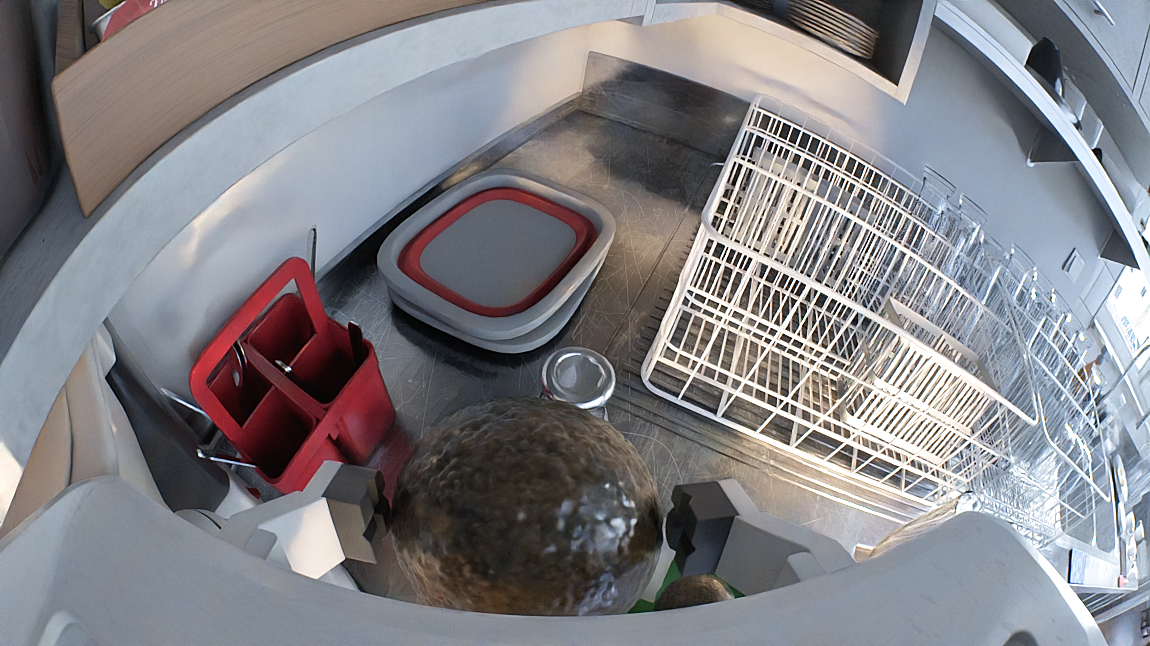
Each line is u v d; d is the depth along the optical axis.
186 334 0.278
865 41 0.397
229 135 0.061
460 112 0.588
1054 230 0.478
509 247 0.551
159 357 0.242
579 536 0.073
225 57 0.053
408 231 0.521
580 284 0.528
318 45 0.079
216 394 0.274
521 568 0.068
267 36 0.061
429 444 0.091
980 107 0.479
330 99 0.086
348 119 0.397
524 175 0.625
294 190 0.371
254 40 0.058
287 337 0.365
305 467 0.268
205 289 0.293
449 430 0.091
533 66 0.700
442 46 0.113
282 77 0.068
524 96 0.729
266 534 0.052
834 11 0.380
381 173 0.499
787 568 0.063
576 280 0.498
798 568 0.061
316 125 0.086
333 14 0.076
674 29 0.733
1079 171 0.332
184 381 0.284
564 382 0.266
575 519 0.074
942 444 0.385
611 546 0.075
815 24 0.412
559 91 0.841
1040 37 0.226
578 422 0.094
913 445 0.404
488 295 0.494
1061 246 0.478
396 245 0.500
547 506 0.073
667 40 0.756
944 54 0.464
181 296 0.261
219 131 0.058
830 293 0.302
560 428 0.089
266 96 0.066
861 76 0.409
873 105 0.639
